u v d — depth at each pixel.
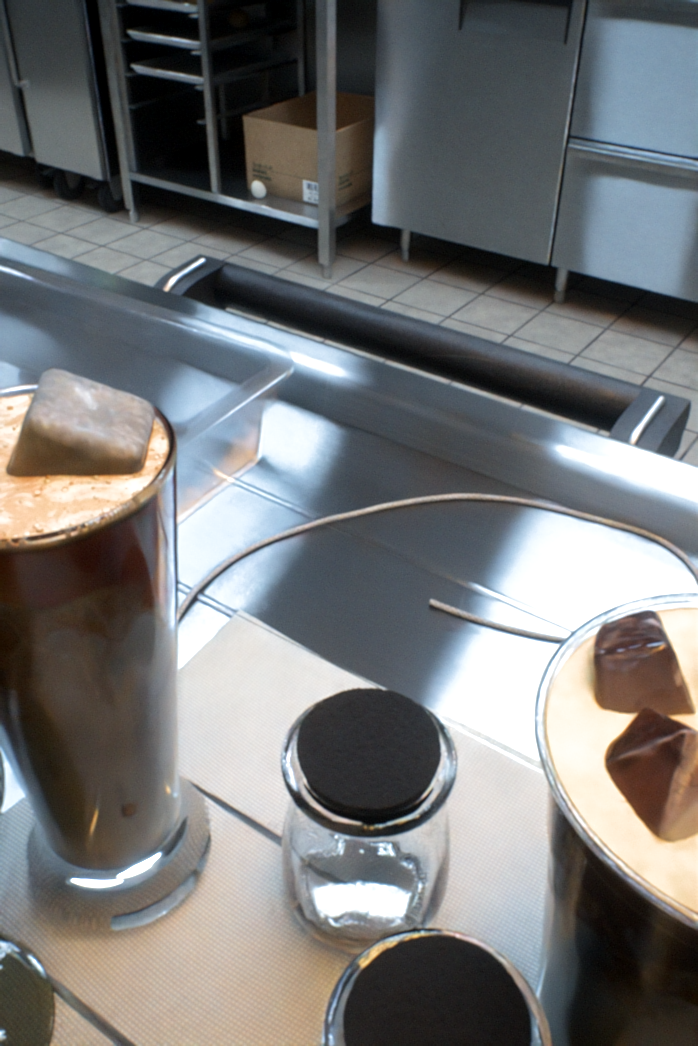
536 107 2.518
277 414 0.600
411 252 3.207
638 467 0.501
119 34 3.028
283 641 0.436
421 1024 0.224
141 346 0.673
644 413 0.624
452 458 0.556
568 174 2.564
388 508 0.521
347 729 0.293
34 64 3.220
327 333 0.765
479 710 0.406
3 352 0.664
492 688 0.416
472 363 0.698
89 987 0.309
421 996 0.229
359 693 0.304
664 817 0.186
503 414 0.544
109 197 3.436
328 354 0.601
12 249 0.736
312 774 0.281
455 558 0.487
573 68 2.413
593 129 2.466
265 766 0.380
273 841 0.353
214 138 3.020
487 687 0.416
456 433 0.545
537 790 0.371
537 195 2.639
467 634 0.443
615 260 2.608
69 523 0.221
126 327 0.672
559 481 0.520
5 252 0.731
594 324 2.776
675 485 0.489
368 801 0.275
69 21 3.032
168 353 0.659
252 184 3.046
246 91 3.673
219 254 3.181
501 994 0.228
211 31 3.141
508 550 0.493
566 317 2.813
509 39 2.470
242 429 0.585
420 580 0.473
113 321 0.677
